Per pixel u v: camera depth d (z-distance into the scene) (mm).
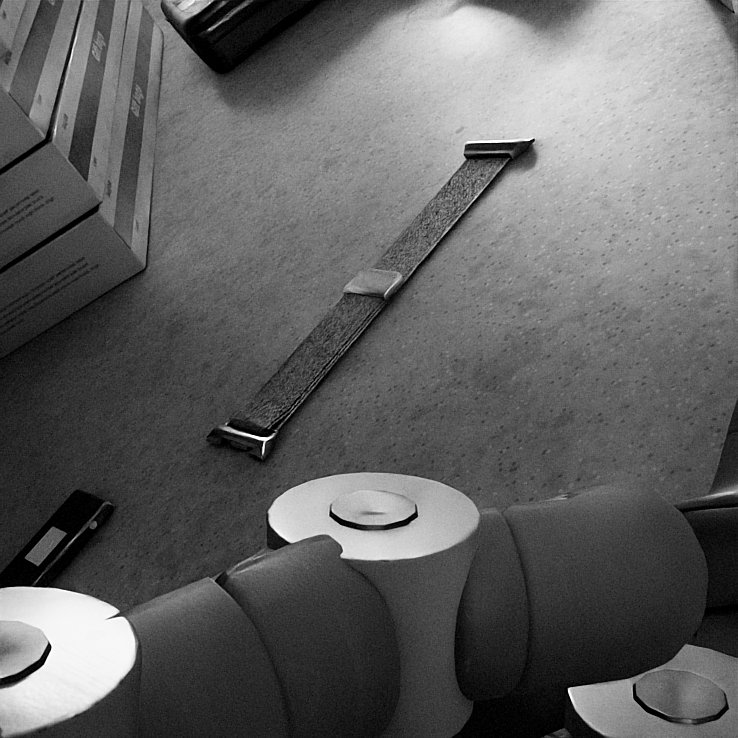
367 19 540
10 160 440
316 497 123
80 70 521
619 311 289
